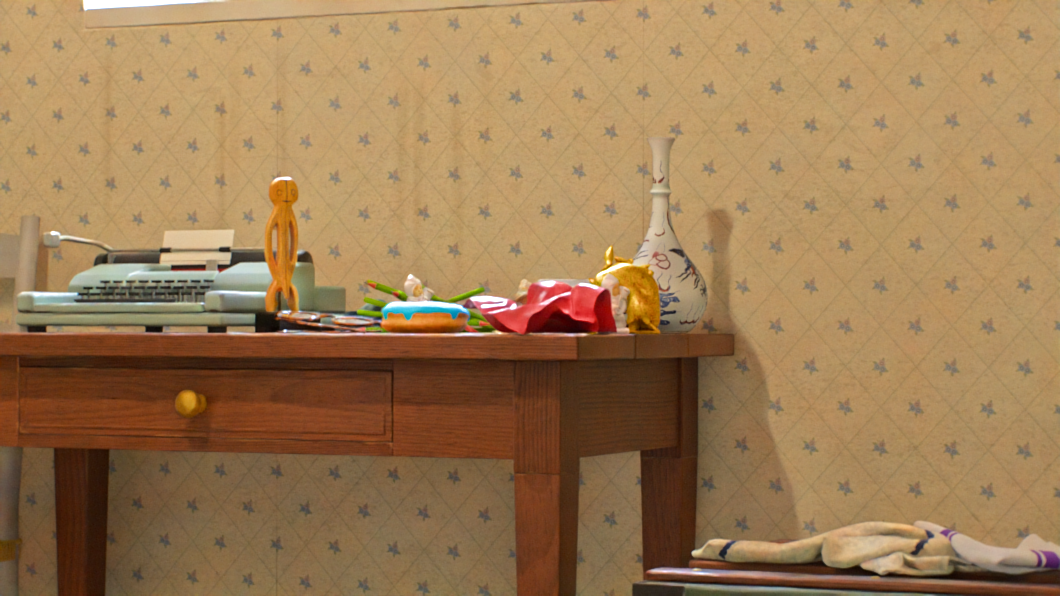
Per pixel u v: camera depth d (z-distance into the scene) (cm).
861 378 308.9
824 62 310.8
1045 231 299.7
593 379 282.5
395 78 334.9
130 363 295.4
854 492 309.3
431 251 332.8
